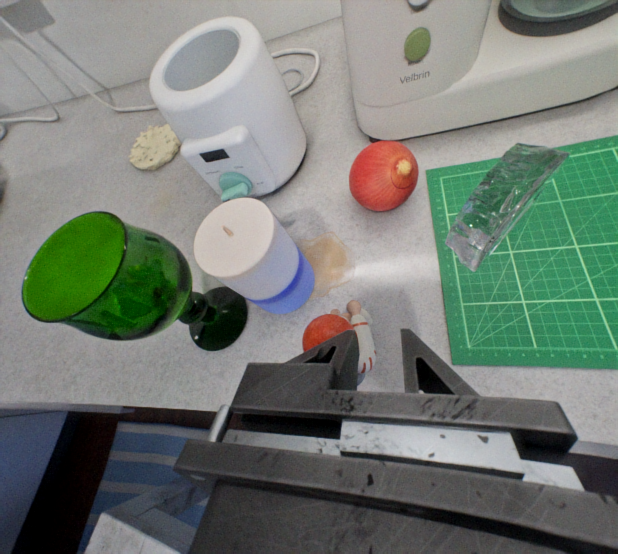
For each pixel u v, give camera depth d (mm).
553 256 252
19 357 396
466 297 259
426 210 306
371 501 61
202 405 296
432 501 56
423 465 66
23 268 470
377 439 70
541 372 226
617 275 234
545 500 53
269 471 68
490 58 279
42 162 583
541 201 272
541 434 62
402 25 237
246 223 220
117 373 342
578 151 281
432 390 113
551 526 51
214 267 214
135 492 1192
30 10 512
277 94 294
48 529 1248
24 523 1223
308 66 460
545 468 63
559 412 63
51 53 569
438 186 310
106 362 353
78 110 625
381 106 305
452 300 262
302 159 387
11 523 1138
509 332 239
